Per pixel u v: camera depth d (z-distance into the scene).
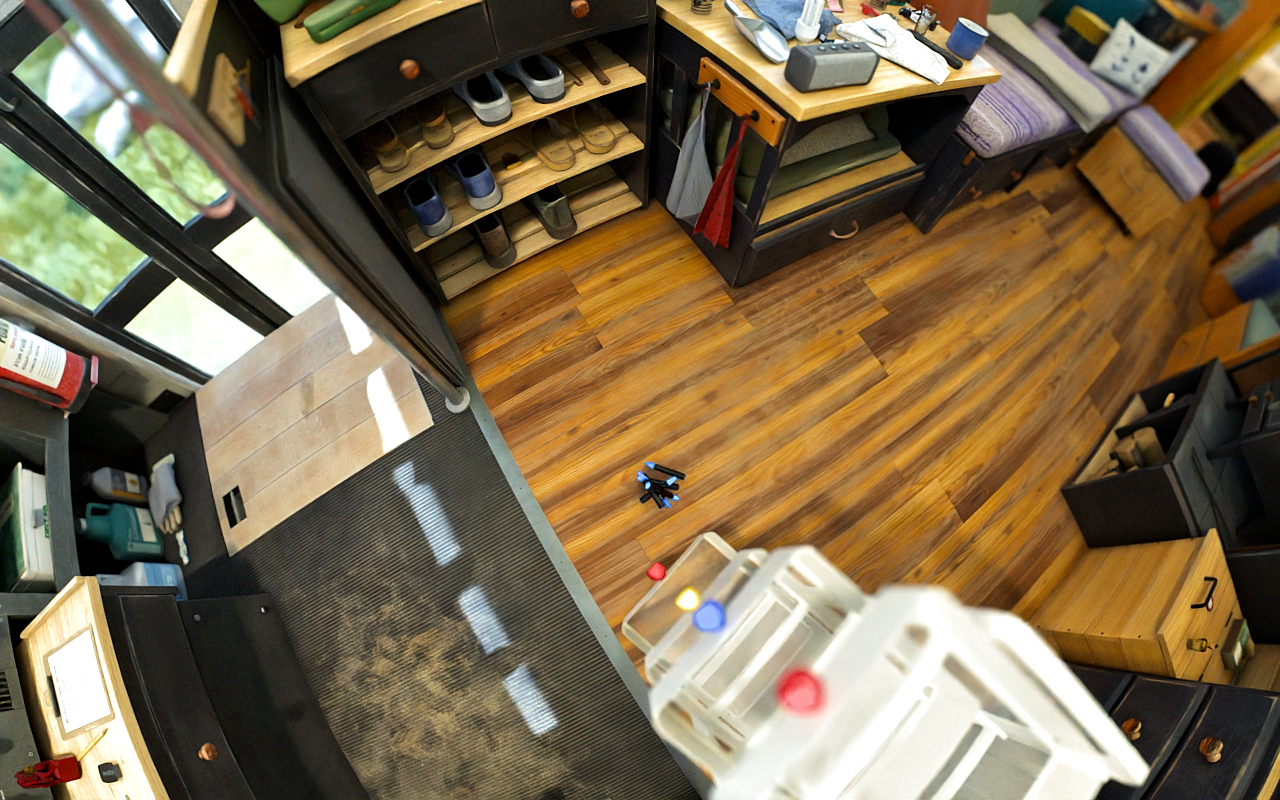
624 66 0.830
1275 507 0.478
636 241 1.221
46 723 0.352
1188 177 0.900
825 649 0.523
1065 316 1.198
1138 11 0.793
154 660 0.510
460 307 1.167
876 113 0.982
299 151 0.491
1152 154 0.989
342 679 0.917
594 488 1.045
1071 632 0.774
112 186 0.513
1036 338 1.169
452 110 0.793
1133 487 0.785
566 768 0.880
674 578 0.994
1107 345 1.176
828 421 1.089
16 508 0.479
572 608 0.976
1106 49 0.911
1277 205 0.918
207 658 0.673
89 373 0.668
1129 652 0.606
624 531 1.021
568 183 1.239
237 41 0.415
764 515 1.030
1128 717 0.502
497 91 0.760
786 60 0.635
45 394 0.547
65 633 0.403
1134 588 0.698
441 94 0.778
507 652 0.948
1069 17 0.979
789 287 1.187
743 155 0.922
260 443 1.068
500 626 0.963
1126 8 0.821
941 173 1.054
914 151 1.059
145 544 0.905
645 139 0.987
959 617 0.302
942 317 1.175
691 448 1.070
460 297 1.175
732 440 1.075
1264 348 0.614
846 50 0.549
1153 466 0.715
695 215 1.021
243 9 0.430
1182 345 1.093
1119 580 0.766
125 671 0.439
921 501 1.036
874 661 0.290
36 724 0.347
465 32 0.544
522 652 0.949
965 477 1.052
